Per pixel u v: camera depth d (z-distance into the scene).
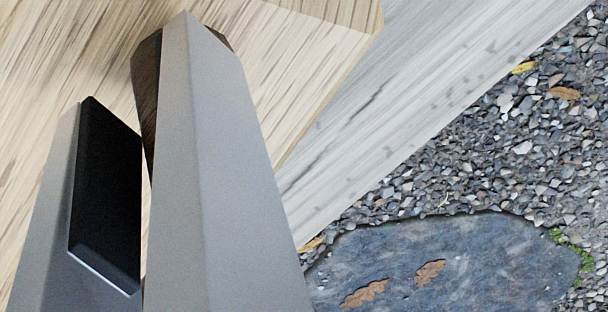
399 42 0.239
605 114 1.599
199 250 0.108
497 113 1.553
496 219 1.705
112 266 0.139
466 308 1.858
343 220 1.634
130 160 0.159
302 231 0.276
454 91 0.253
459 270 1.777
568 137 1.616
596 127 1.616
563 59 1.506
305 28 0.171
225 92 0.146
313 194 0.267
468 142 1.582
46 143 0.176
